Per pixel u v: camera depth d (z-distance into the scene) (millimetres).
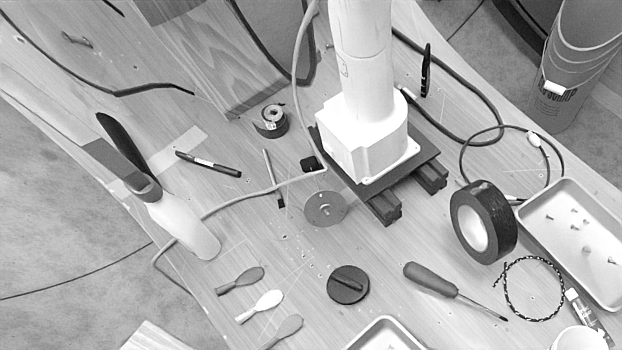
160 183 682
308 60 653
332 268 623
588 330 487
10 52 729
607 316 588
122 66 741
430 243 633
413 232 640
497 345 578
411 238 636
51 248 1630
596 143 1742
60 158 1747
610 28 1618
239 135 712
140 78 738
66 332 1525
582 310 572
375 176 612
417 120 712
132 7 763
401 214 640
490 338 582
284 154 696
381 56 467
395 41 769
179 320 1531
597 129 1762
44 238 1642
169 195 523
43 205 1683
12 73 448
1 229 1646
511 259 620
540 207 646
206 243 596
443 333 586
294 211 658
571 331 498
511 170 673
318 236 642
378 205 609
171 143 706
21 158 1736
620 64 1695
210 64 729
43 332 1525
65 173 1729
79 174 1731
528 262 618
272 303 599
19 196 1689
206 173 687
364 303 604
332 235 641
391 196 614
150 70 743
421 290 608
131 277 1594
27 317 1543
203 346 1496
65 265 1609
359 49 452
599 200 651
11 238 1637
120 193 674
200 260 634
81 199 1699
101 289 1579
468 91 730
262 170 686
